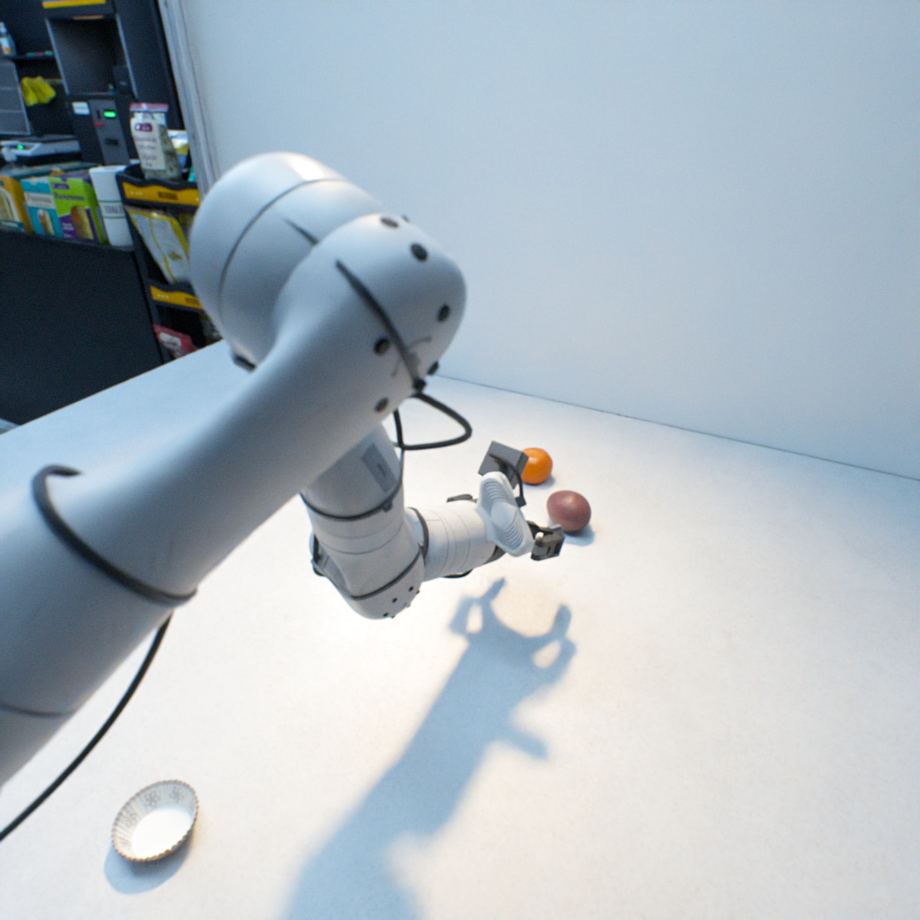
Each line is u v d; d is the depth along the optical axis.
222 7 1.294
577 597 0.849
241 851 0.580
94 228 1.993
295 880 0.559
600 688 0.726
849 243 0.969
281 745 0.670
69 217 2.017
